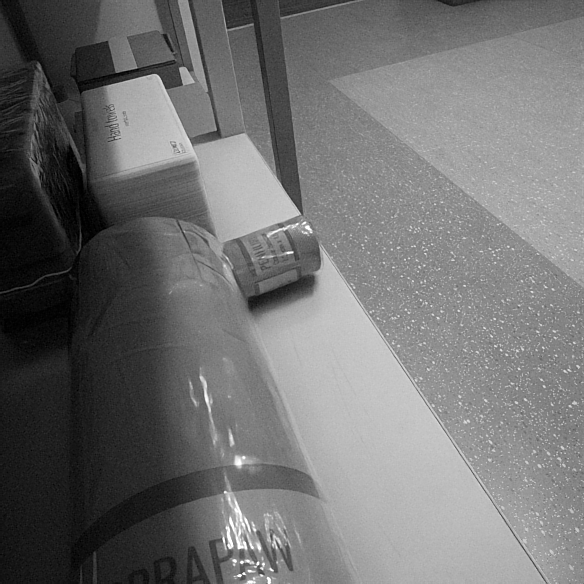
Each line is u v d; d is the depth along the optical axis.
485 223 1.276
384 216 1.356
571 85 1.795
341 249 1.274
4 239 0.336
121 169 0.400
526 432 0.845
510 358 0.960
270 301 0.414
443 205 1.358
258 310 0.408
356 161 1.594
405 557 0.258
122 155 0.419
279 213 0.509
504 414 0.875
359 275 1.193
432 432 0.308
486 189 1.387
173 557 0.166
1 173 0.313
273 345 0.378
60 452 0.332
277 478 0.195
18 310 0.371
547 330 0.998
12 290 0.356
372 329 0.377
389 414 0.321
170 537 0.171
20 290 0.362
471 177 1.441
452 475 0.287
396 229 1.306
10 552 0.287
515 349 0.974
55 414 0.356
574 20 2.281
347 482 0.292
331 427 0.320
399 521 0.272
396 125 1.742
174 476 0.187
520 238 1.216
